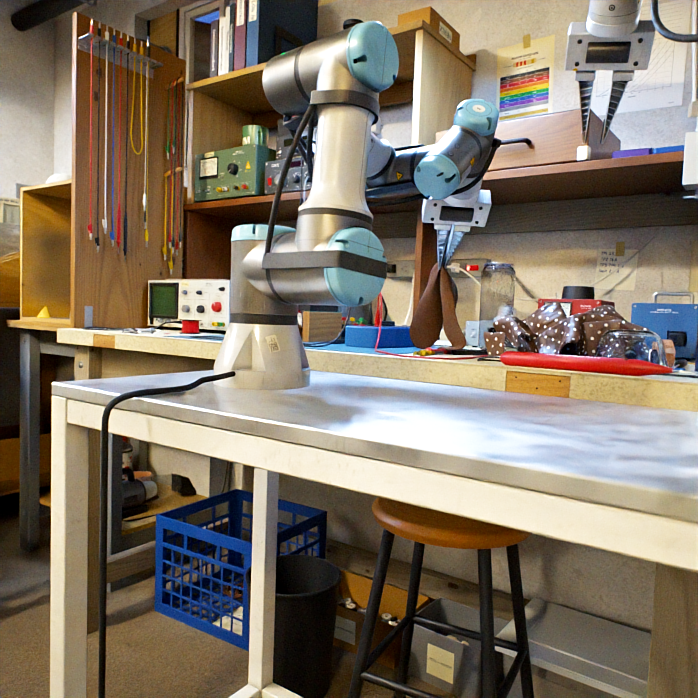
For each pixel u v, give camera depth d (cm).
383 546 109.1
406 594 168.5
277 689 107.2
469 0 164.6
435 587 164.9
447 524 102.7
